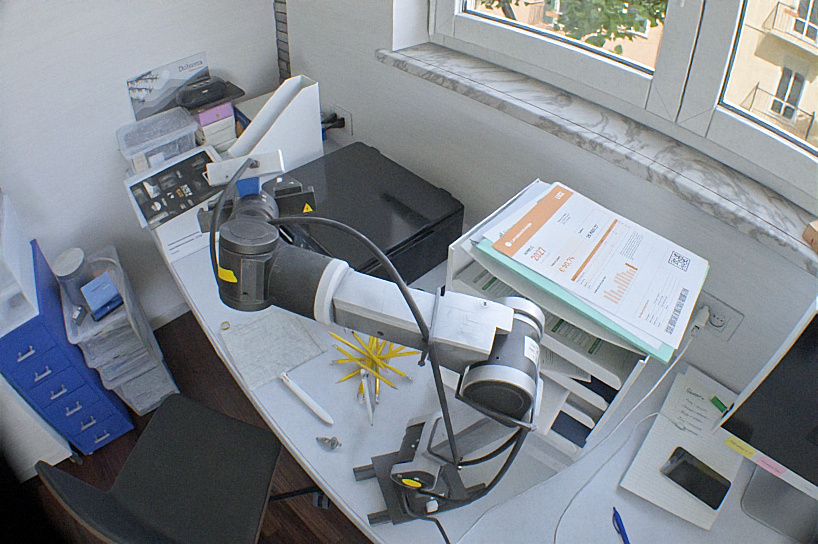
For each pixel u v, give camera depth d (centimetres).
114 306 112.2
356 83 130.7
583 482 65.2
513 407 35.1
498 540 57.0
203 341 167.9
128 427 123.8
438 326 36.0
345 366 83.7
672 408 74.4
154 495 76.8
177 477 82.7
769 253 64.2
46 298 96.8
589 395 59.0
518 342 36.7
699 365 83.1
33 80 92.5
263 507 81.7
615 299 57.4
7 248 78.2
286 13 147.7
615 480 65.0
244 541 73.0
